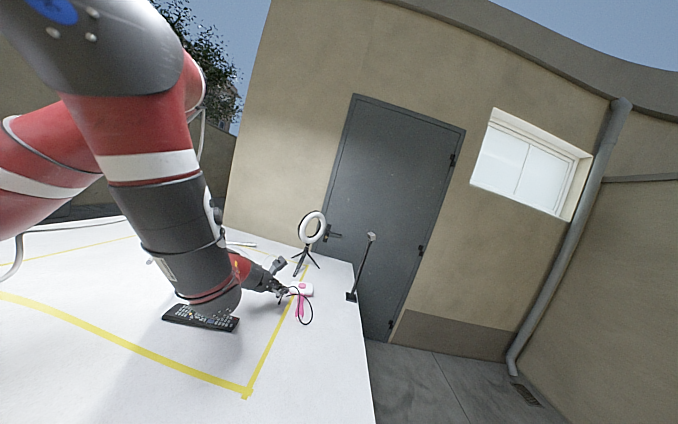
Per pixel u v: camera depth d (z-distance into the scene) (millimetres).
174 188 159
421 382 1191
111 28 93
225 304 270
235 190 1337
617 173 1195
